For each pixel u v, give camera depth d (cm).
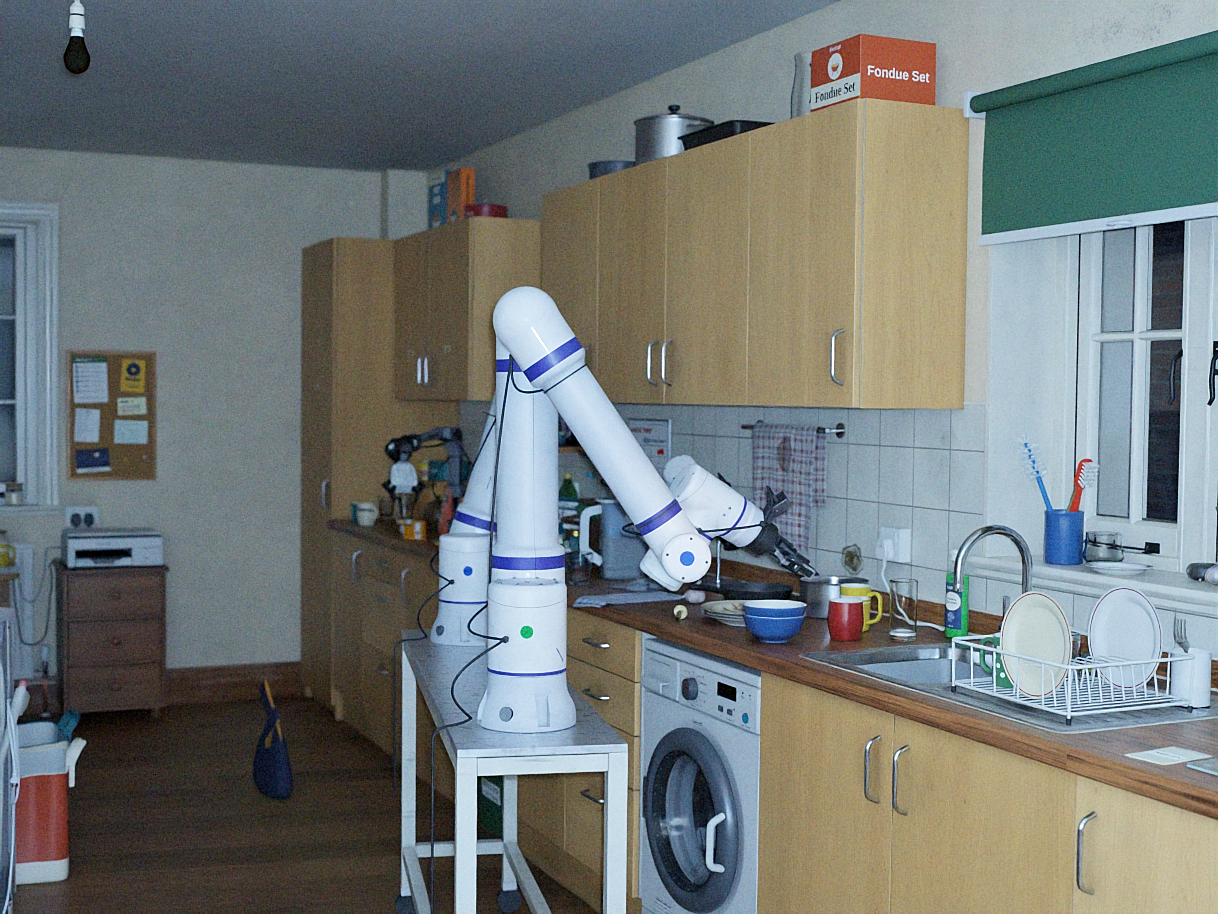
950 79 374.0
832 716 314.9
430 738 558.2
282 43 476.0
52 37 469.3
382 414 693.0
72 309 696.5
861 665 334.8
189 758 614.4
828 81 376.1
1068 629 270.9
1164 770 232.7
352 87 543.9
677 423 508.1
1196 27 301.9
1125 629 288.7
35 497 702.7
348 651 661.5
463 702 327.1
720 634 363.7
